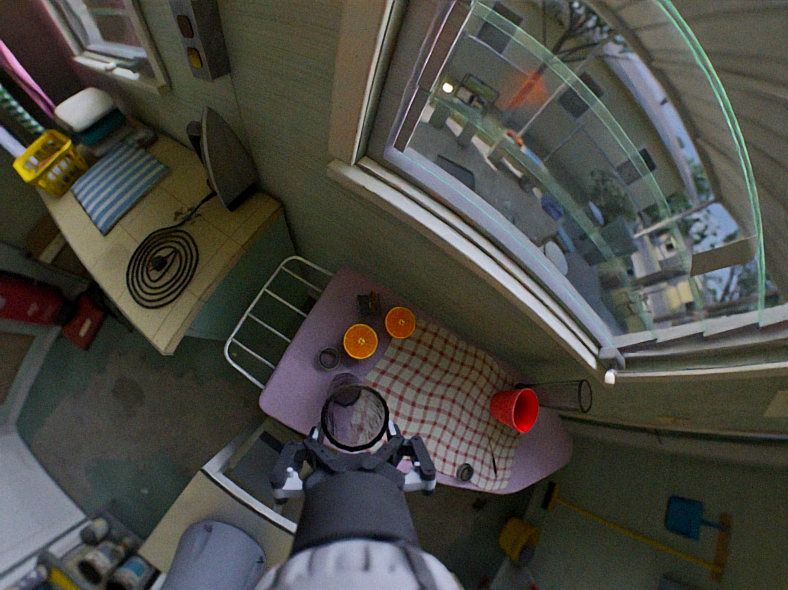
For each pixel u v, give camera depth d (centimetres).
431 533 99.8
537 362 53.2
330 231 48.3
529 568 83.2
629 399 41.0
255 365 103.5
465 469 38.6
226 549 21.8
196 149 27.8
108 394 62.7
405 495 105.4
